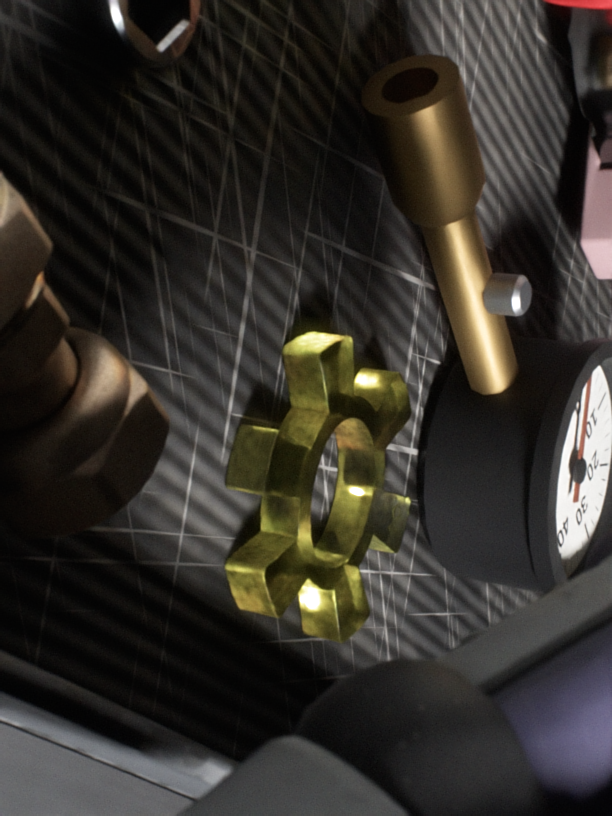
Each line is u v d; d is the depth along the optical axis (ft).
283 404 0.873
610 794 0.452
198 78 0.763
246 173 0.810
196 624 0.824
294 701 0.928
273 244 0.842
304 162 0.859
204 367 0.799
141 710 0.790
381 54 0.919
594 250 1.152
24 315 0.563
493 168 1.079
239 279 0.817
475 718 0.431
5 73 0.645
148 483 0.769
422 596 1.068
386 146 0.873
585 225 1.149
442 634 1.106
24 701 0.548
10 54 0.647
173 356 0.774
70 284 0.697
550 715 0.442
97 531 0.738
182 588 0.808
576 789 0.442
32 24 0.656
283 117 0.834
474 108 1.039
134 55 0.686
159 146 0.742
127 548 0.761
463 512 1.015
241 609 0.862
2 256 0.542
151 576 0.782
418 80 0.885
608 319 1.322
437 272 0.950
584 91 1.088
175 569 0.800
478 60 1.035
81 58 0.685
